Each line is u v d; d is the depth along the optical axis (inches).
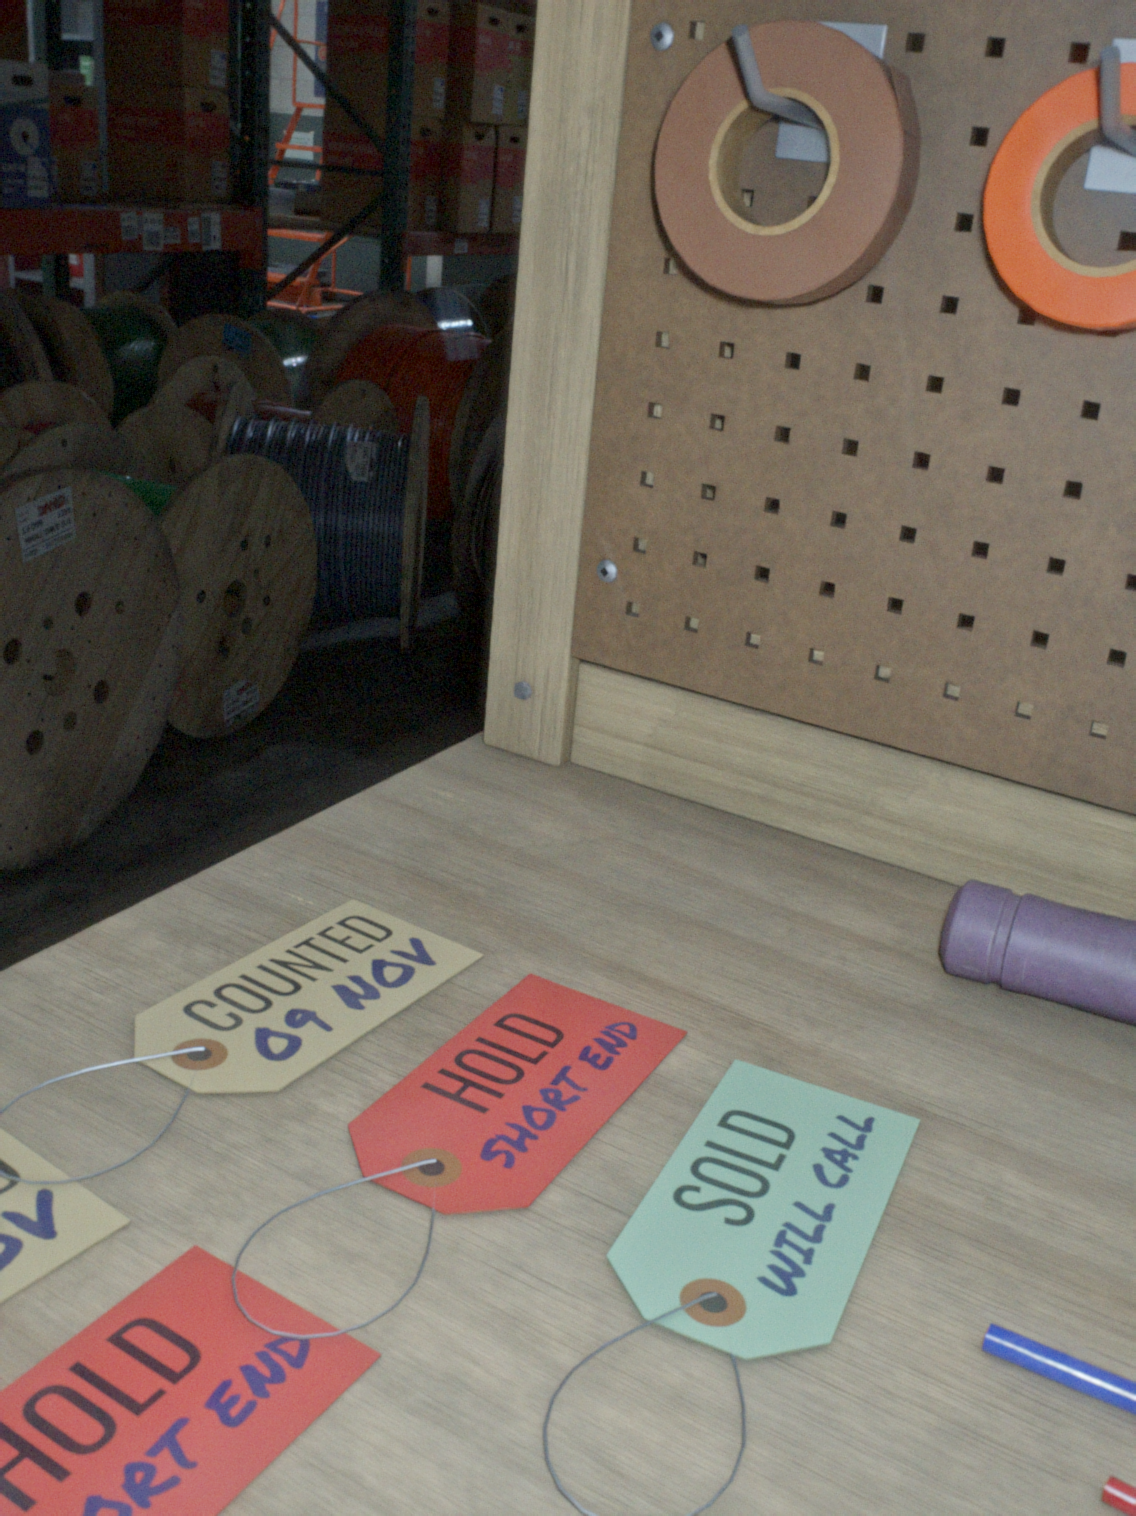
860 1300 13.14
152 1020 16.07
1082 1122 15.97
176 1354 11.81
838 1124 15.49
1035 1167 15.16
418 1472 11.02
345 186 227.14
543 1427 11.37
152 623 97.71
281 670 120.03
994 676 19.51
